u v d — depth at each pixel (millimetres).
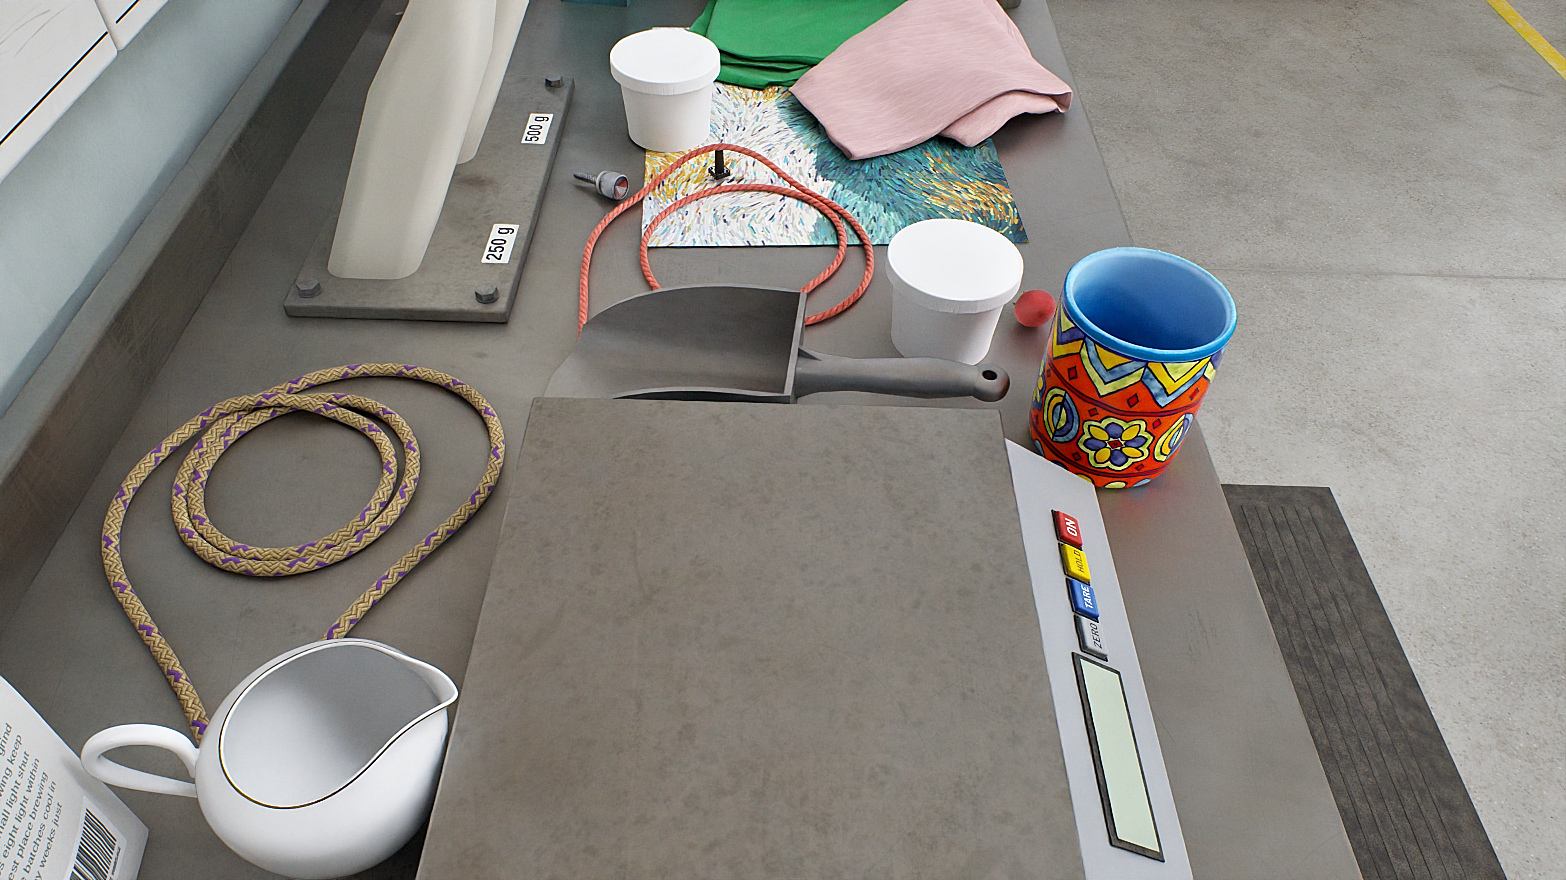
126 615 479
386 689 420
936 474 468
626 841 351
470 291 628
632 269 664
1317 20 3003
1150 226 2280
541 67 835
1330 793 442
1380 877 1316
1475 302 2140
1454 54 2889
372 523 511
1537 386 1972
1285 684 476
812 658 402
